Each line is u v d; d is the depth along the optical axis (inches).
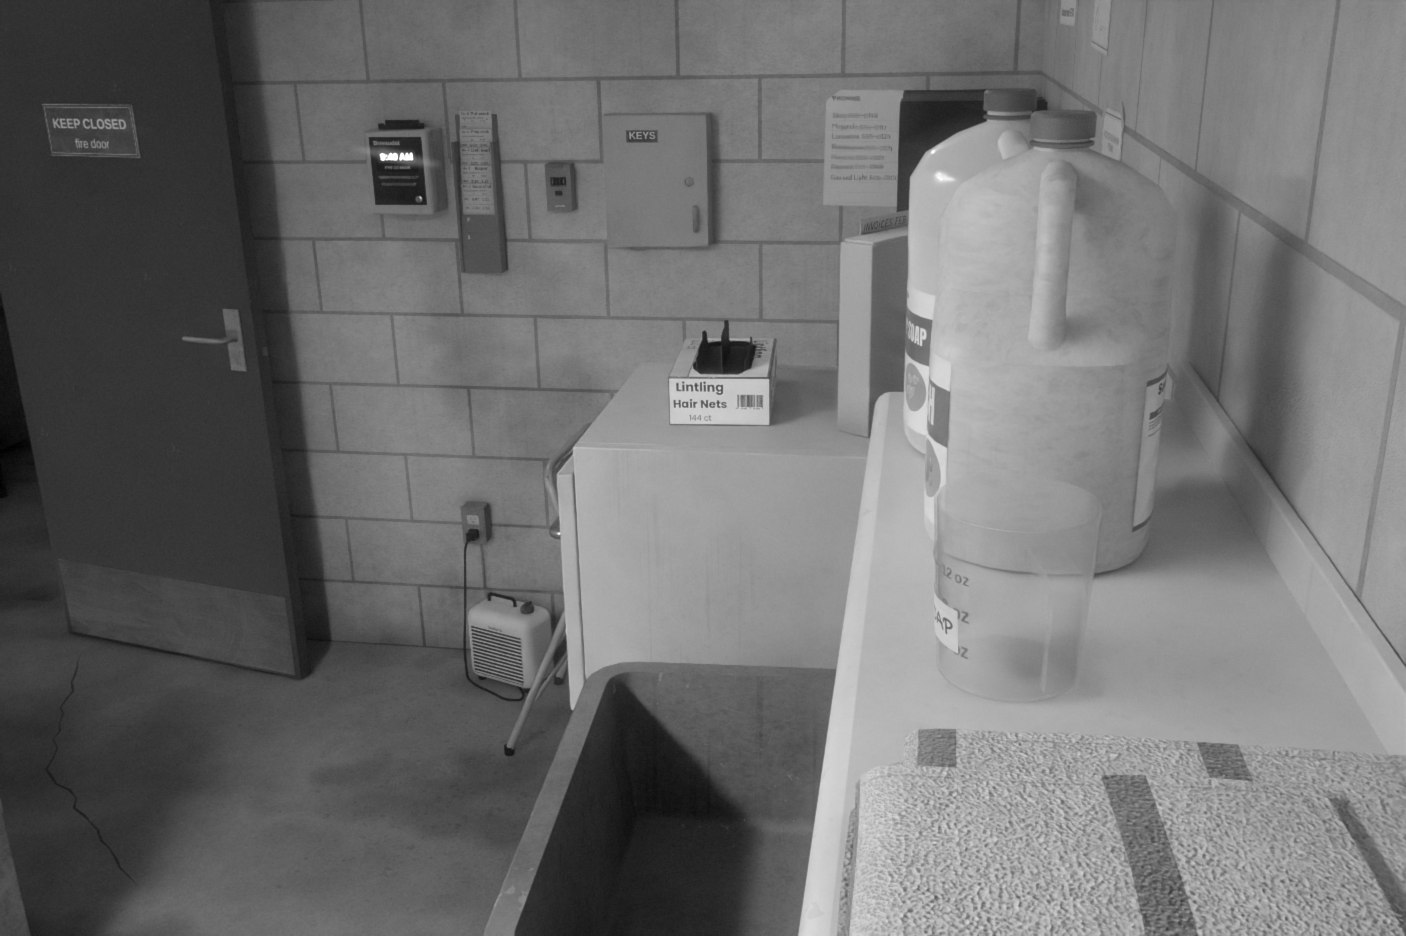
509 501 145.99
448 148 133.81
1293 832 20.36
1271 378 38.13
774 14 124.14
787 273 132.16
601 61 128.32
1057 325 32.71
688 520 58.90
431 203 131.63
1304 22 36.12
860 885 19.79
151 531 148.23
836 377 68.62
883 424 47.94
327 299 141.63
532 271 136.65
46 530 192.17
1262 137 40.19
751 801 57.42
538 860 44.36
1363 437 30.09
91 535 152.11
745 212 130.83
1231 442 40.70
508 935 40.80
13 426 231.35
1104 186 33.52
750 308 134.01
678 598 60.29
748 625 60.14
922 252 43.11
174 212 132.49
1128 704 28.56
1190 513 39.01
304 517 151.15
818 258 131.12
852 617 33.18
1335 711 28.10
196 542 146.14
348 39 131.83
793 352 134.78
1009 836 20.42
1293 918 18.55
